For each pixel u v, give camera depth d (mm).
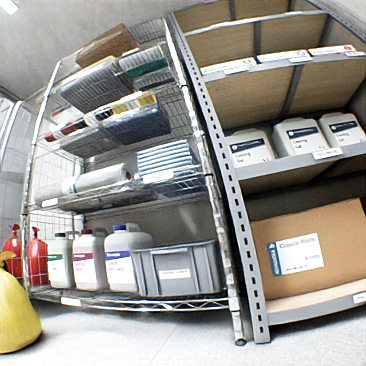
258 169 496
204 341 424
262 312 383
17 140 1375
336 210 466
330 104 849
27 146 1477
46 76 1813
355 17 511
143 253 557
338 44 701
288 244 485
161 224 1008
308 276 441
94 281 631
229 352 349
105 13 1268
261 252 505
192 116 606
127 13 1313
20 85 1809
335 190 802
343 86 699
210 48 886
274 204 877
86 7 1165
